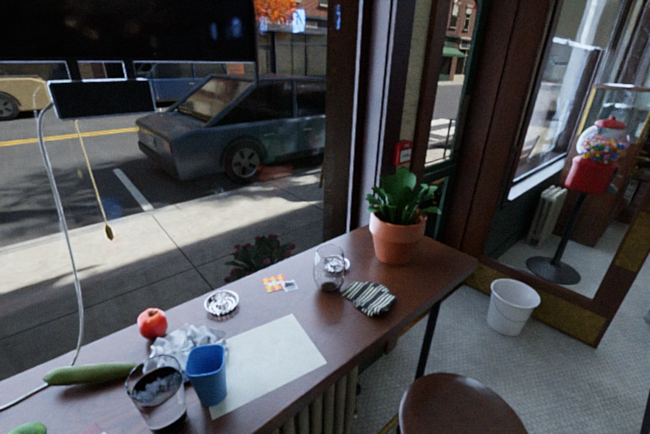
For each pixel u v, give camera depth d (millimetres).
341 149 1327
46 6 452
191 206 3616
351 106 1166
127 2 512
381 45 1045
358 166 1267
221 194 3952
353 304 823
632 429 1466
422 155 1361
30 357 1749
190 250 2792
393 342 1844
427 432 812
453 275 954
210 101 4635
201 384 534
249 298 841
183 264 2597
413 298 857
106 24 504
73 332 1923
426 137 1333
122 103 512
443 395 906
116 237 2957
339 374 665
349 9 1053
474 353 1861
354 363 693
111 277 2418
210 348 580
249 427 544
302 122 4935
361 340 723
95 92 484
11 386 594
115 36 517
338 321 775
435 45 1161
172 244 2871
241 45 658
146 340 706
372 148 1198
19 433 464
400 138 1255
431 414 855
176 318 769
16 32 441
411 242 943
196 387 539
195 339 658
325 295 860
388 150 1197
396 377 1709
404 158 1236
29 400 571
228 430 538
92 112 490
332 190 1446
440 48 1187
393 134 1184
